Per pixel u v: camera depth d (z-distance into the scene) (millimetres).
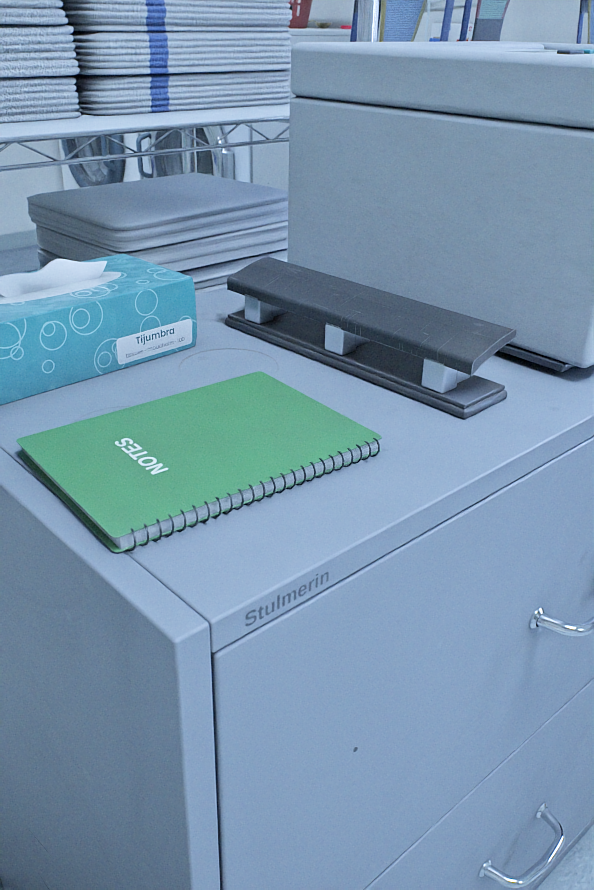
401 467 550
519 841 922
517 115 647
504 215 682
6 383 621
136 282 698
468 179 698
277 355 728
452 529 542
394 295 698
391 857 680
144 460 528
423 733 631
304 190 853
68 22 973
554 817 916
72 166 3590
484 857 855
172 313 710
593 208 622
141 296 680
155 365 703
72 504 498
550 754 880
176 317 715
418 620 556
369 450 552
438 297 763
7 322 604
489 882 901
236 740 460
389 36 1360
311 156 830
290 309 725
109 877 619
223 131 2822
